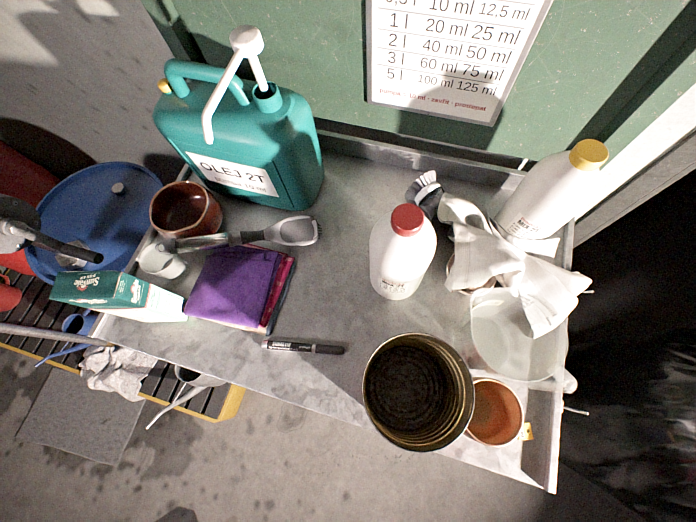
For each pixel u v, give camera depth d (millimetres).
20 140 1343
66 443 1352
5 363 1487
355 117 634
